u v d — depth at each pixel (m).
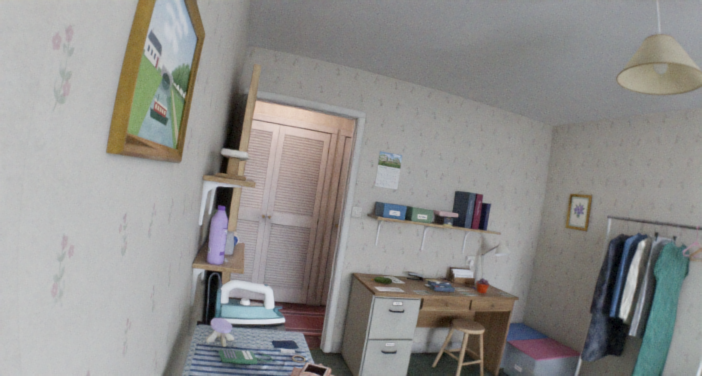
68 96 0.258
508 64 2.285
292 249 4.118
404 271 3.165
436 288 2.757
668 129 2.295
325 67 2.895
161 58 0.497
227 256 1.528
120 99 0.365
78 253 0.320
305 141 4.102
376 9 1.891
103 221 0.383
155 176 0.608
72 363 0.309
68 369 0.299
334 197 4.187
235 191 1.892
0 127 0.176
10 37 0.166
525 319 3.542
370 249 3.069
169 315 0.912
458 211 3.158
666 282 1.910
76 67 0.262
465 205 3.067
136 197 0.508
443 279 3.230
